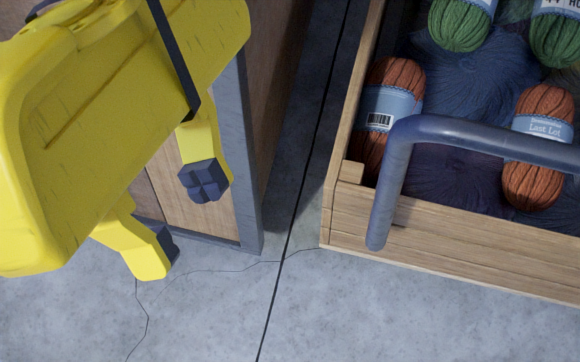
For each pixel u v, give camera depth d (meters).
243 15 0.648
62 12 0.569
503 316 1.791
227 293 1.802
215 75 0.622
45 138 0.522
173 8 0.607
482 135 1.010
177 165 1.423
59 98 0.533
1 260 0.517
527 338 1.783
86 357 1.781
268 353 1.781
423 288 1.802
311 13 1.807
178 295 1.802
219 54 0.626
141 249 0.579
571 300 1.630
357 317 1.792
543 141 1.010
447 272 1.649
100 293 1.803
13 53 0.523
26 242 0.506
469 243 1.490
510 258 1.505
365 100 1.513
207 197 0.631
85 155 0.536
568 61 1.523
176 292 1.803
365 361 1.777
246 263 1.812
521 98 1.513
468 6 1.515
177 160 1.403
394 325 1.789
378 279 1.805
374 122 1.494
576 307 1.661
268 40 1.369
